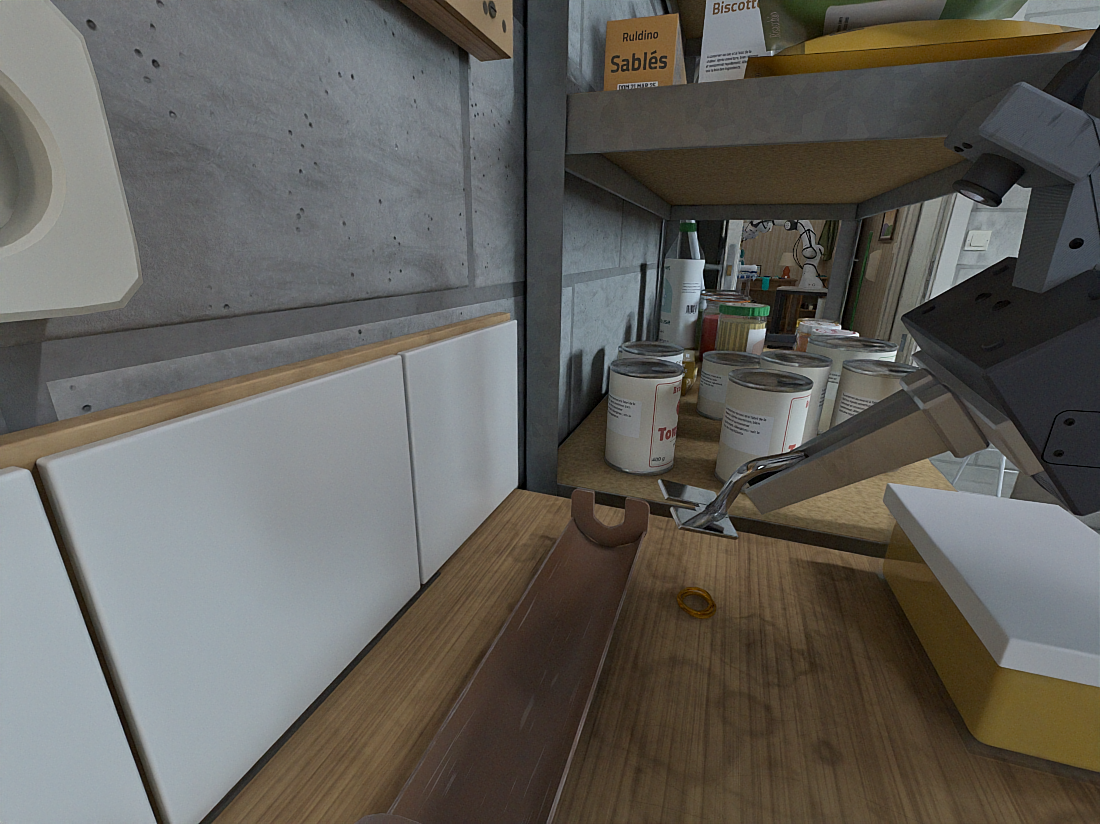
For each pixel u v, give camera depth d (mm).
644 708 227
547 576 295
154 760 157
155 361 166
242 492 175
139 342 160
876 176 694
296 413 193
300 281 215
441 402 294
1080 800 192
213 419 161
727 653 259
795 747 210
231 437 168
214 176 174
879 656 259
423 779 179
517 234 421
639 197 813
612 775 198
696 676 245
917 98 310
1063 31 319
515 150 397
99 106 110
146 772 160
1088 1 1632
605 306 751
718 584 313
